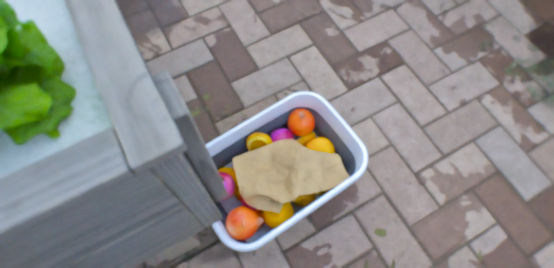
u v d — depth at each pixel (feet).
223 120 3.734
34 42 1.431
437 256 3.126
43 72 1.423
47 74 1.425
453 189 3.385
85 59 1.546
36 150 1.367
